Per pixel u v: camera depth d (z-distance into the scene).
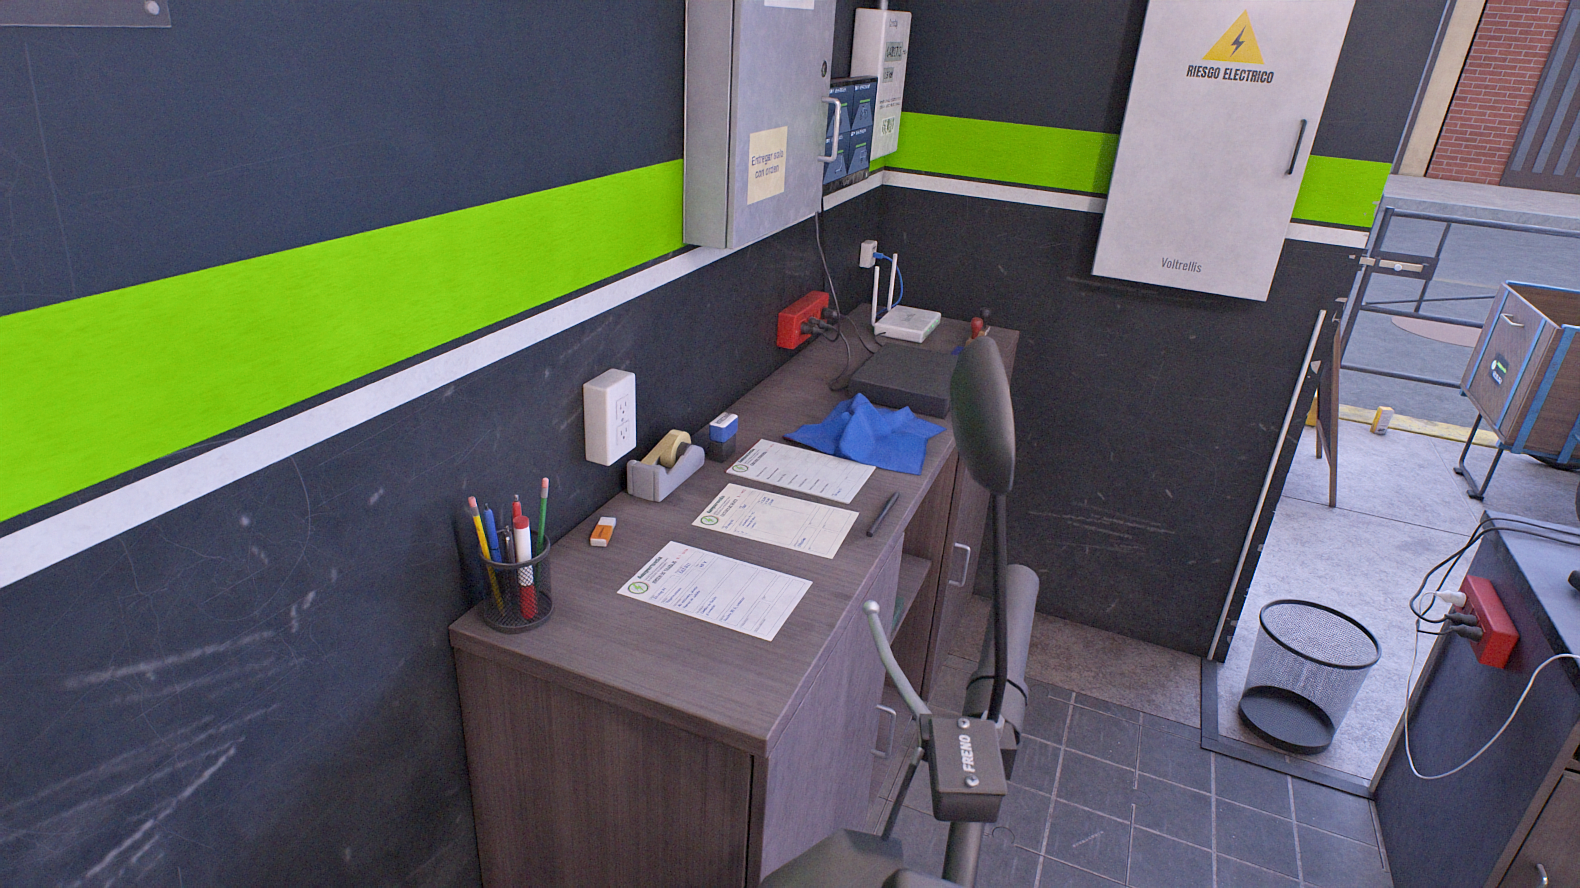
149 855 0.774
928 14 2.144
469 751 1.166
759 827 1.015
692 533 1.302
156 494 0.710
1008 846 1.879
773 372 1.906
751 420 1.670
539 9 0.996
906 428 1.679
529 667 1.049
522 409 1.125
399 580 0.987
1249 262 1.986
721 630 1.105
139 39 0.627
